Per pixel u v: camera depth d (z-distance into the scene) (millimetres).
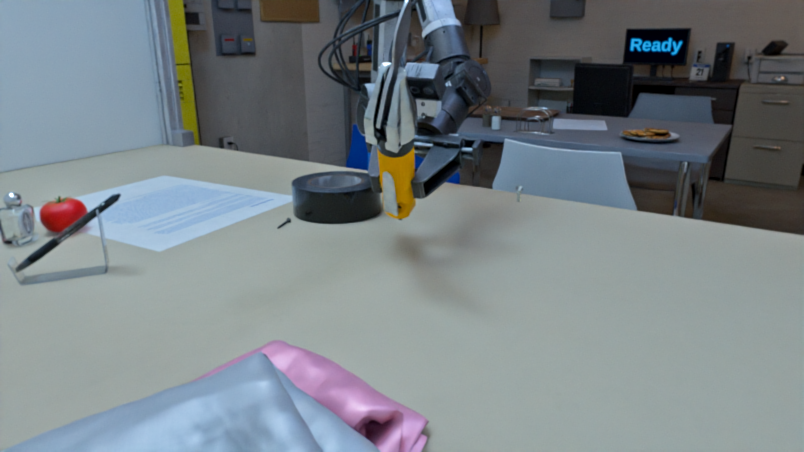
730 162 4270
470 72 764
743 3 4486
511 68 5684
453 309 566
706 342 503
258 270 663
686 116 2777
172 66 1392
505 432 390
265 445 310
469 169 4825
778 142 4069
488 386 441
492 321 542
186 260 693
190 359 480
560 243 745
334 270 662
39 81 1184
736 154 4235
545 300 584
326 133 4222
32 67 1169
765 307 567
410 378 452
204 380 365
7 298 594
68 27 1215
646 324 535
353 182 906
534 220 838
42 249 629
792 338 509
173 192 996
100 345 503
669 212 3631
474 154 672
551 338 511
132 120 1370
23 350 495
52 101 1212
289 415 324
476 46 5833
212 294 601
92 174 1131
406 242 751
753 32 4498
